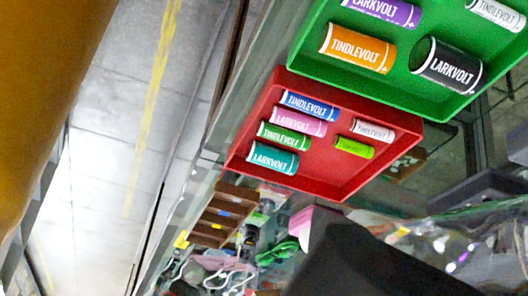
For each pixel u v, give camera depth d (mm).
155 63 1980
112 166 2879
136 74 2064
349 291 63
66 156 2861
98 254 4602
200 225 855
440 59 383
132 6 1719
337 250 65
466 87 398
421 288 100
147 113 2314
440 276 98
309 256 71
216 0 1637
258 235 830
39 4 1097
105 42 1912
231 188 699
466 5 355
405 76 446
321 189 638
